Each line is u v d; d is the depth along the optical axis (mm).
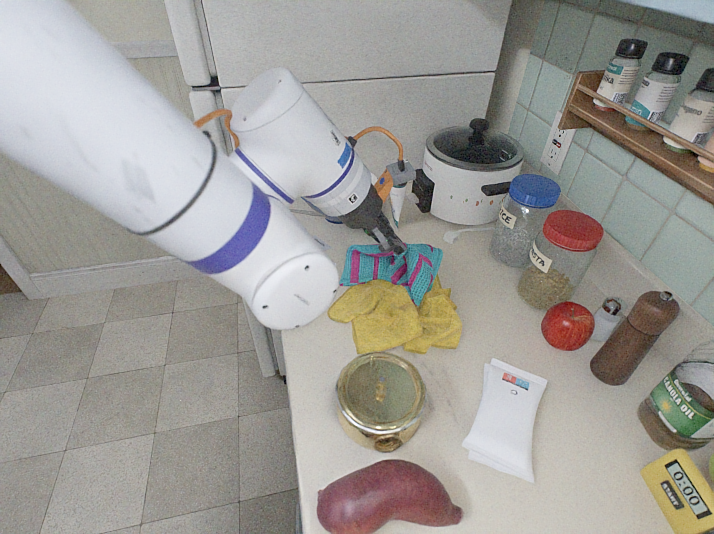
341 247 864
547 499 500
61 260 1887
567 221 656
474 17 851
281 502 1320
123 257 1949
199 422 1520
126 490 1342
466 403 596
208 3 736
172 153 278
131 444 1456
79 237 1828
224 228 327
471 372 636
